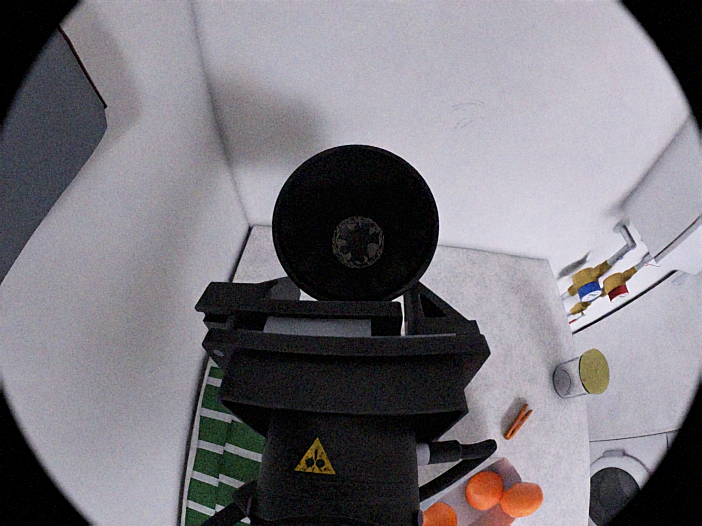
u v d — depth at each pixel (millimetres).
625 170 261
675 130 157
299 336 80
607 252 448
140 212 193
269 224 494
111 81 114
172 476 207
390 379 70
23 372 63
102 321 149
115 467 123
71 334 113
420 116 285
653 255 242
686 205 166
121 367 167
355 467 52
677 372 342
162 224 231
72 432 91
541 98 225
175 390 256
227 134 322
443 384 67
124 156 157
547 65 187
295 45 219
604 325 784
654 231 240
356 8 181
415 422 107
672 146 176
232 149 345
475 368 79
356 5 178
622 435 501
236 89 263
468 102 257
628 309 658
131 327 187
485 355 74
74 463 80
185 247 283
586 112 216
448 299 426
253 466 250
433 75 237
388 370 73
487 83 230
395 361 75
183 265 282
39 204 64
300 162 364
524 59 192
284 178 392
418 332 109
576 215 375
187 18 164
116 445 135
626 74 145
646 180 250
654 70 115
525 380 339
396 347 76
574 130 244
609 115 203
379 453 56
